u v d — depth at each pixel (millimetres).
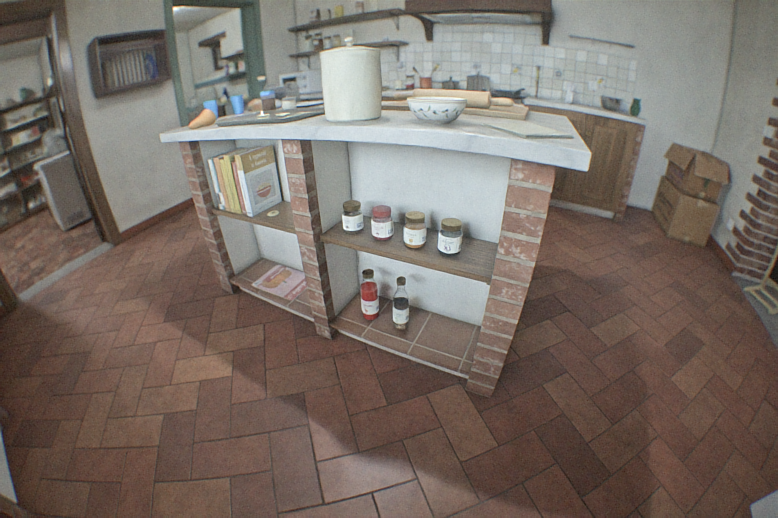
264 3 2788
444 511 701
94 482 642
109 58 1529
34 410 799
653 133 2161
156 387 1045
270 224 1188
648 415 842
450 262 912
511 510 677
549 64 2363
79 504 554
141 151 2197
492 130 636
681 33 1585
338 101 735
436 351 1119
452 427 942
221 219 1427
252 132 870
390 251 976
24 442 658
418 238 961
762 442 556
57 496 543
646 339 1162
